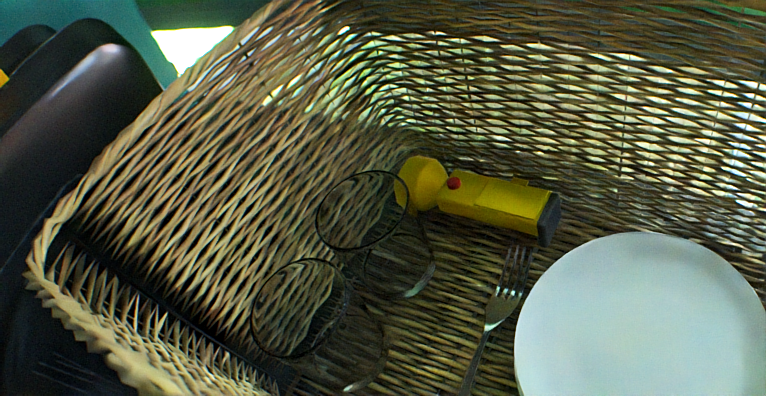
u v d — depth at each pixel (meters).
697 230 0.433
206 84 0.227
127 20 0.383
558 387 0.329
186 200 0.233
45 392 0.175
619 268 0.386
